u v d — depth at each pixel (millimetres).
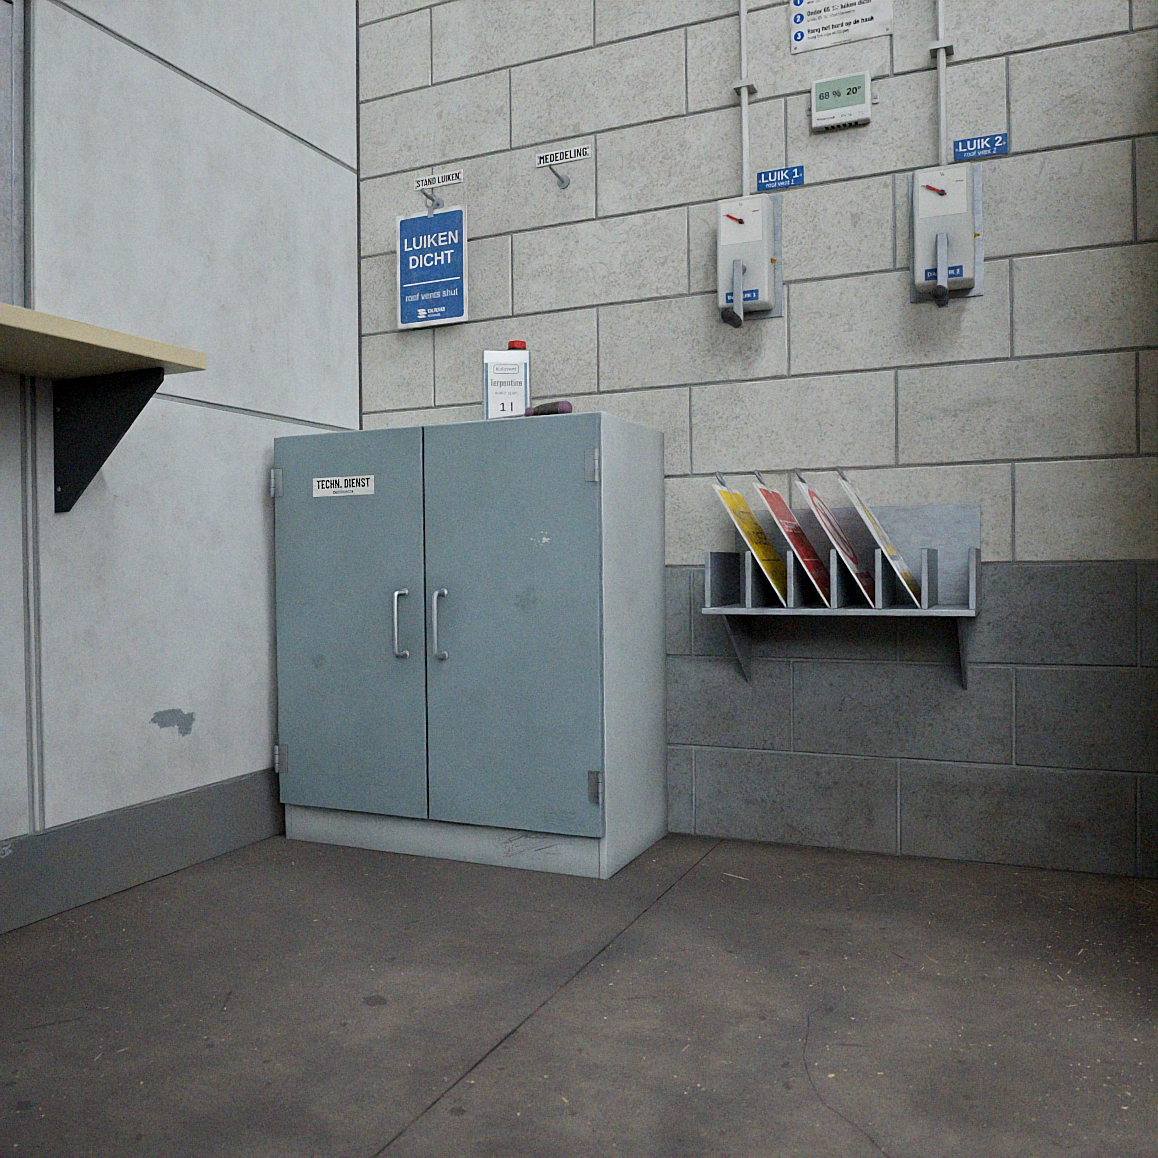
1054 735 1935
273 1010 1369
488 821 2012
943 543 2008
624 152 2273
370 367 2563
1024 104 1934
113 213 1871
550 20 2341
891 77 2039
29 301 1721
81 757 1805
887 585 1919
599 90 2294
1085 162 1893
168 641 1993
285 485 2203
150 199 1951
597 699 1911
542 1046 1261
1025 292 1941
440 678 2051
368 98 2552
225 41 2134
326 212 2450
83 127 1808
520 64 2381
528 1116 1098
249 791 2198
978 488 1983
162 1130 1071
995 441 1969
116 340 1517
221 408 2135
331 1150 1035
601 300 2302
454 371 2463
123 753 1891
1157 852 1866
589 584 1913
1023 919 1682
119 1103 1126
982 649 1986
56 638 1759
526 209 2375
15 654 1686
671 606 2248
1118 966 1477
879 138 2046
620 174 2278
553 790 1952
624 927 1677
